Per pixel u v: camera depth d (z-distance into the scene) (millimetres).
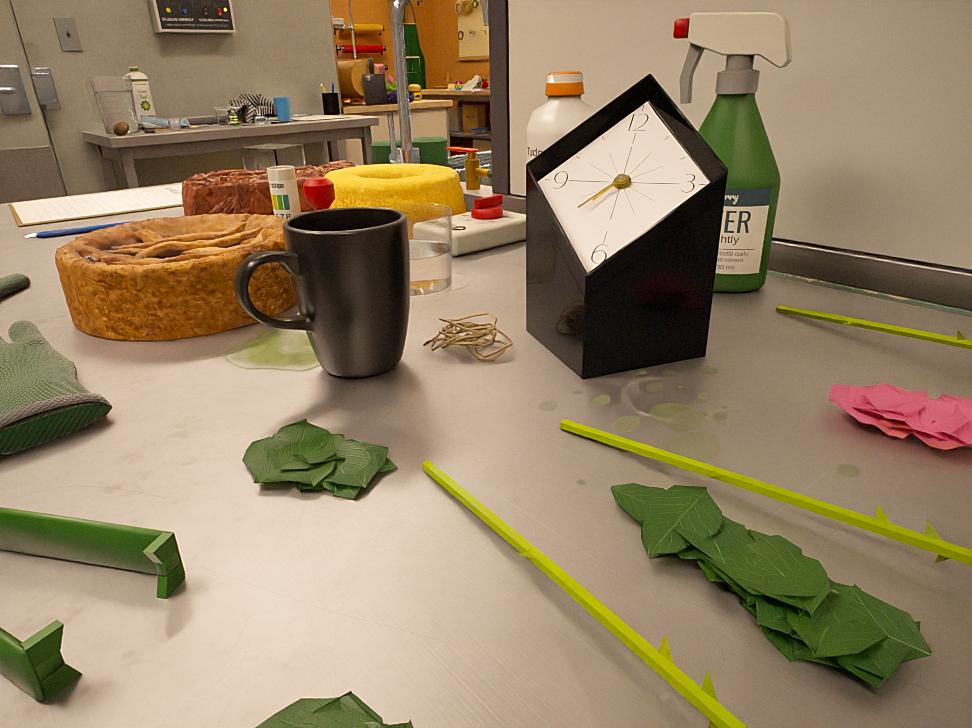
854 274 639
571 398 423
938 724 212
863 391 392
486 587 272
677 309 451
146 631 257
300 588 275
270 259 408
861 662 224
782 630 239
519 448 370
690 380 442
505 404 418
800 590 247
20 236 912
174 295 526
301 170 1029
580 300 431
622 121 489
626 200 454
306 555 293
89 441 392
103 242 617
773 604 251
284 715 217
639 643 228
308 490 339
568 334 457
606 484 336
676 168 453
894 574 272
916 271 598
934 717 214
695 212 426
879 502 316
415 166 930
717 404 410
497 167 982
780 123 655
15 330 529
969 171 551
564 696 224
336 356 444
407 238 441
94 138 2544
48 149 2570
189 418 414
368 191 805
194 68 2904
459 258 742
